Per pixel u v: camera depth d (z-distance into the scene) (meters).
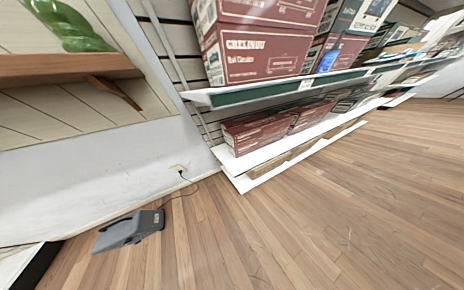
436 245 0.458
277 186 0.791
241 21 0.161
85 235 0.648
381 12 0.282
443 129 1.169
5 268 0.483
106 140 0.361
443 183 0.676
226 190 0.810
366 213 0.585
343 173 0.824
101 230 0.456
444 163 0.800
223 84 0.232
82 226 0.630
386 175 0.769
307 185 0.770
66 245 0.614
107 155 0.400
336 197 0.676
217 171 0.977
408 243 0.472
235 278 0.442
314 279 0.418
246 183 0.735
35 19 0.173
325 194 0.700
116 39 0.223
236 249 0.518
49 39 0.190
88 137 0.331
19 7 0.162
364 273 0.417
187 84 0.345
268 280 0.428
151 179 0.626
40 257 0.536
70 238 0.643
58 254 0.581
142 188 0.648
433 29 1.155
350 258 0.454
